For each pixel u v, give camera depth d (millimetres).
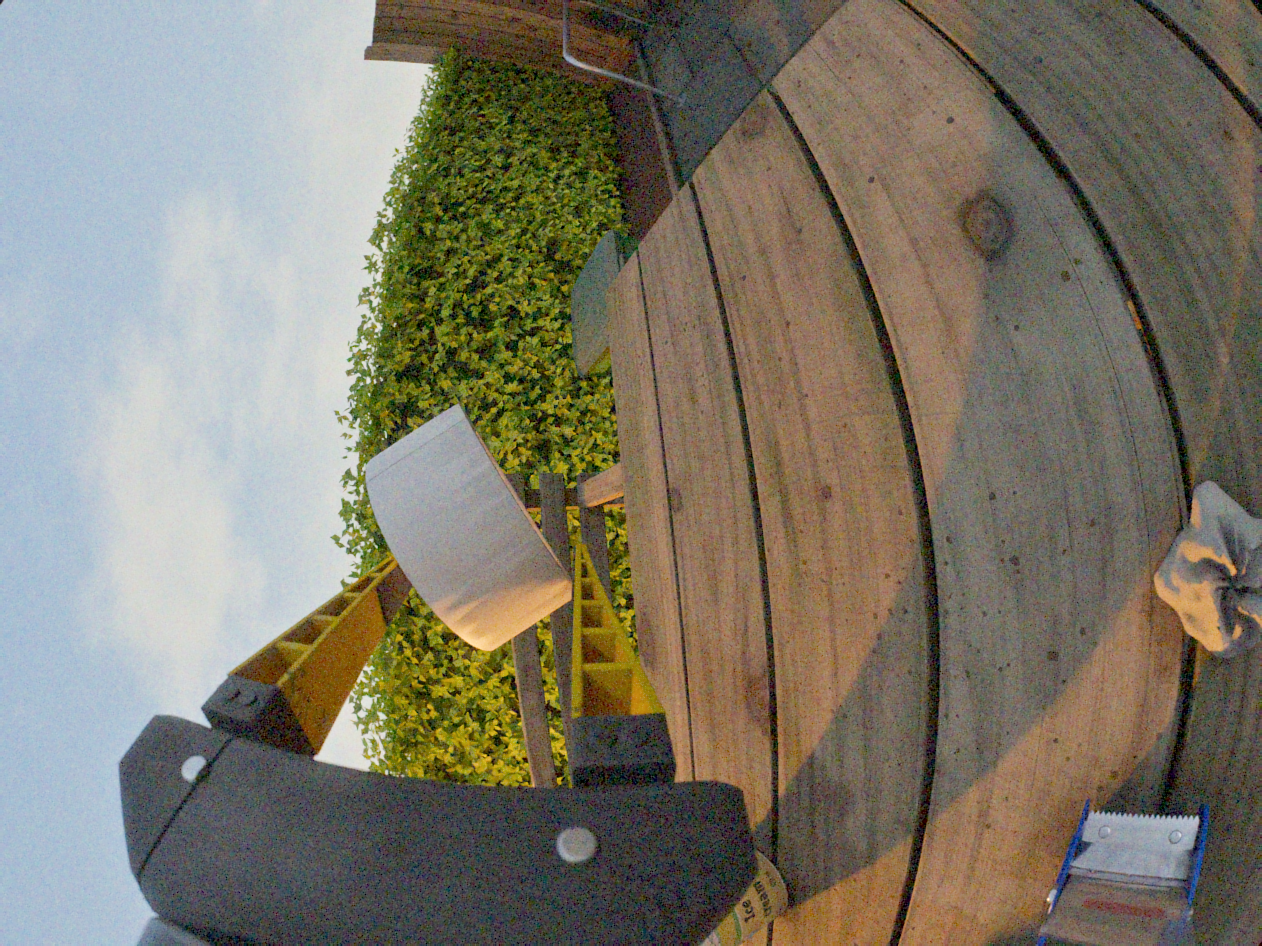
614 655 106
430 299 1524
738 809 51
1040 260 112
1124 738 71
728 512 333
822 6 737
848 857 189
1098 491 101
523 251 1813
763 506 296
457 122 1678
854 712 211
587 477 1037
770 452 288
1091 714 89
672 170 1608
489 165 1727
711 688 349
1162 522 74
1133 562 85
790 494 271
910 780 167
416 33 1535
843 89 184
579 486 1016
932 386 175
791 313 262
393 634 1214
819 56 190
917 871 152
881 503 206
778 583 280
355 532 1234
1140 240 66
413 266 1546
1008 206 119
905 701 181
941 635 168
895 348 193
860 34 155
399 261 1540
